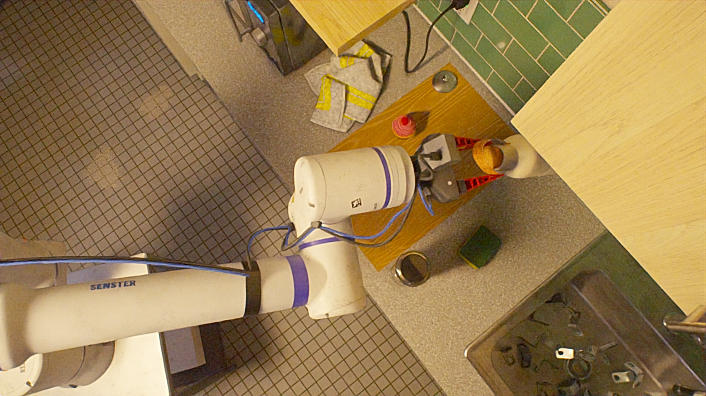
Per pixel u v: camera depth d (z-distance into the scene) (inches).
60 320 23.16
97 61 90.76
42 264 40.20
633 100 17.70
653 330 44.35
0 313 21.93
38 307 23.02
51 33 92.24
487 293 45.15
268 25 40.51
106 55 91.03
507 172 32.19
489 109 49.37
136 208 84.11
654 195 20.03
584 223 46.58
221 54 51.21
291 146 48.73
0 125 87.99
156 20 68.50
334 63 50.11
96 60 90.81
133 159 86.19
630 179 20.68
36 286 39.64
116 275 52.47
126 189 84.92
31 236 83.17
